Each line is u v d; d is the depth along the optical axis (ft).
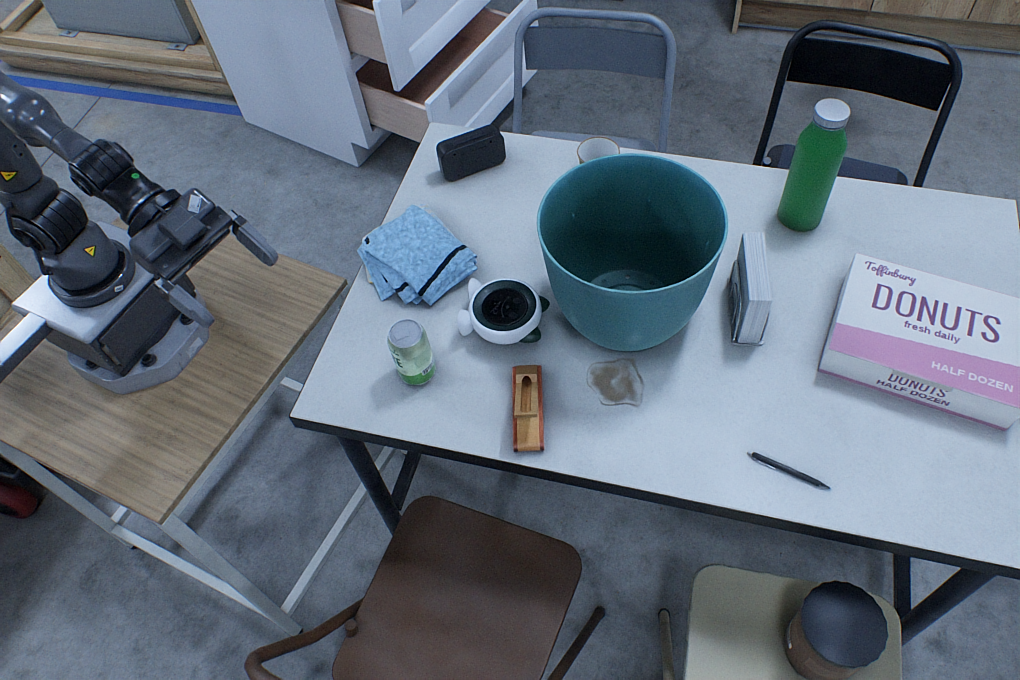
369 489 5.354
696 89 9.523
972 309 4.301
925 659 5.781
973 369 4.087
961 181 8.466
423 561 4.843
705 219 4.312
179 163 9.199
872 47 5.990
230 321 4.786
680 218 4.504
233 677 5.933
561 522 6.499
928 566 6.162
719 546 6.329
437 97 7.611
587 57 6.519
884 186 5.169
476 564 4.817
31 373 4.636
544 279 4.858
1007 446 4.088
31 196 3.649
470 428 4.293
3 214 8.855
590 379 4.434
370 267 4.917
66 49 9.903
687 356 4.491
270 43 8.105
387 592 4.745
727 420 4.248
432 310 4.762
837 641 3.975
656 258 4.763
